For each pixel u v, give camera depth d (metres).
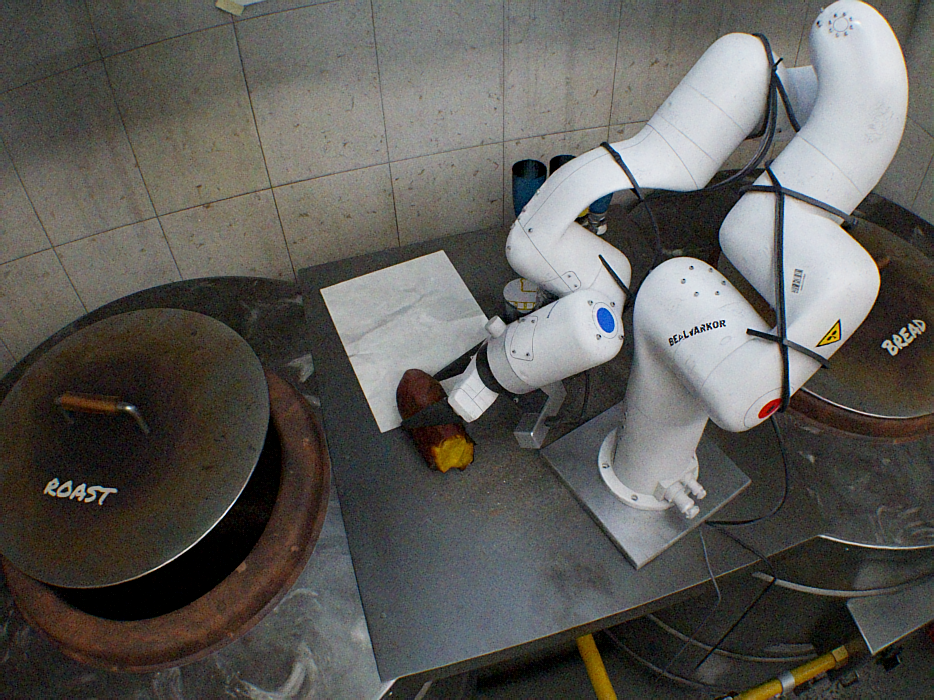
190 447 0.833
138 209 1.037
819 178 0.537
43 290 1.078
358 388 0.952
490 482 0.854
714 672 1.258
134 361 0.927
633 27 1.061
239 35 0.886
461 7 0.959
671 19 1.065
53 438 0.837
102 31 0.803
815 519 0.804
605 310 0.666
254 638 0.724
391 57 0.990
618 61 1.105
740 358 0.554
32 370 0.931
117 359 0.930
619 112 1.187
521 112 1.132
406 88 1.038
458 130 1.124
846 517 0.807
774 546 0.784
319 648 0.720
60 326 1.147
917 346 0.926
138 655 0.674
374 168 1.132
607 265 0.688
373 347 0.999
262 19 0.880
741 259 0.585
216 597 0.720
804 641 1.065
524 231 0.667
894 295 0.994
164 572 1.369
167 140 0.968
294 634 0.729
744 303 0.597
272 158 1.056
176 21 0.836
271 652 0.714
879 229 1.119
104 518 0.764
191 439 0.841
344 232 1.211
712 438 0.889
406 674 0.698
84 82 0.847
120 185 0.994
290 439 0.861
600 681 0.938
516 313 0.990
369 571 0.778
